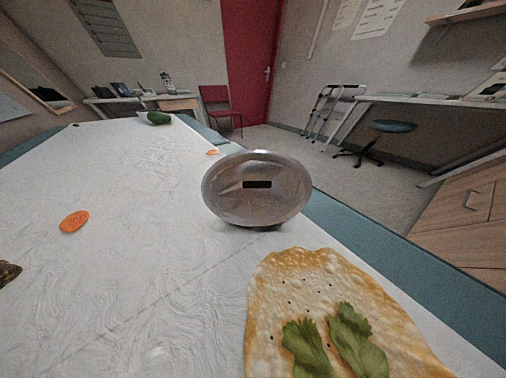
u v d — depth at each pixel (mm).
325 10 1226
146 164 290
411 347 84
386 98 951
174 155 325
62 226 158
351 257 132
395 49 1039
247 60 1718
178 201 198
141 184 232
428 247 496
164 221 169
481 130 929
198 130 500
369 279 110
